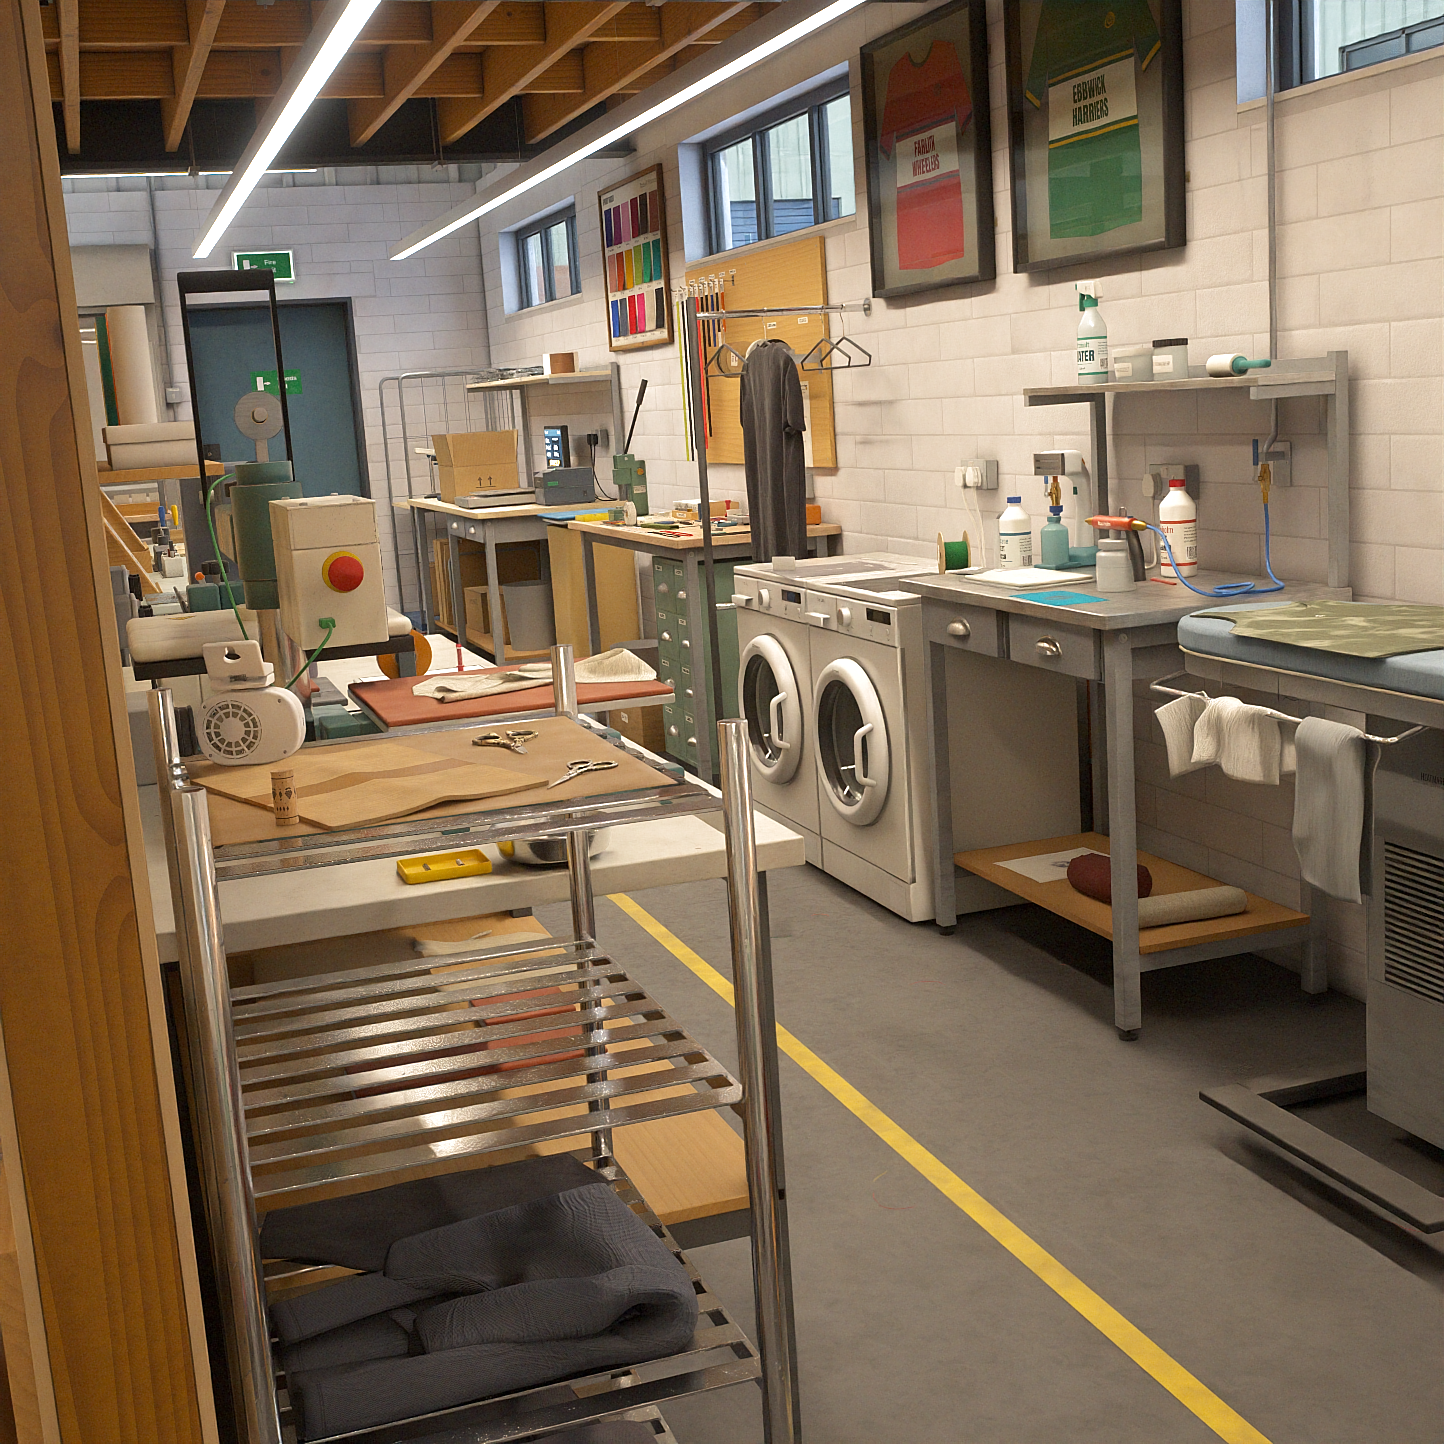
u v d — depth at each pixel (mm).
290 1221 1922
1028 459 5037
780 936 4686
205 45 5419
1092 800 4856
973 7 4948
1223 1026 3844
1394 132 3517
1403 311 3551
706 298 7131
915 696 4584
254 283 2592
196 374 11001
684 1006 4198
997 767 4689
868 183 5702
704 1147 2416
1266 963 4225
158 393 9470
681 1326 1563
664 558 6662
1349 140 3641
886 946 4544
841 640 4890
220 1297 2067
